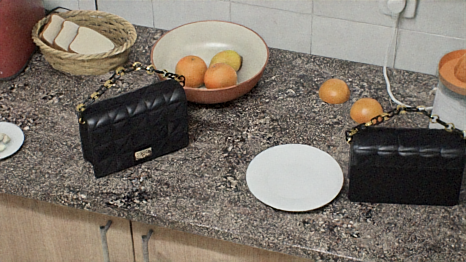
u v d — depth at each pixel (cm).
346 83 233.3
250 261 207.3
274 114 225.0
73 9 257.3
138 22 253.5
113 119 202.0
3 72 233.2
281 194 204.4
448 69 210.4
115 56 234.6
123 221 211.5
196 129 221.4
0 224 224.7
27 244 226.3
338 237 196.0
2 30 226.9
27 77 236.8
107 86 201.0
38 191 207.4
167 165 212.6
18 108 228.0
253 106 227.3
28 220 220.8
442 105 209.9
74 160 214.2
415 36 231.5
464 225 198.0
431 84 232.6
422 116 223.8
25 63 238.2
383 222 198.9
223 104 228.0
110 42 243.0
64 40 238.6
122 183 208.5
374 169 197.2
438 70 208.8
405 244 194.4
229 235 198.2
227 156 214.5
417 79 234.1
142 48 245.1
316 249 193.7
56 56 234.6
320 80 234.3
